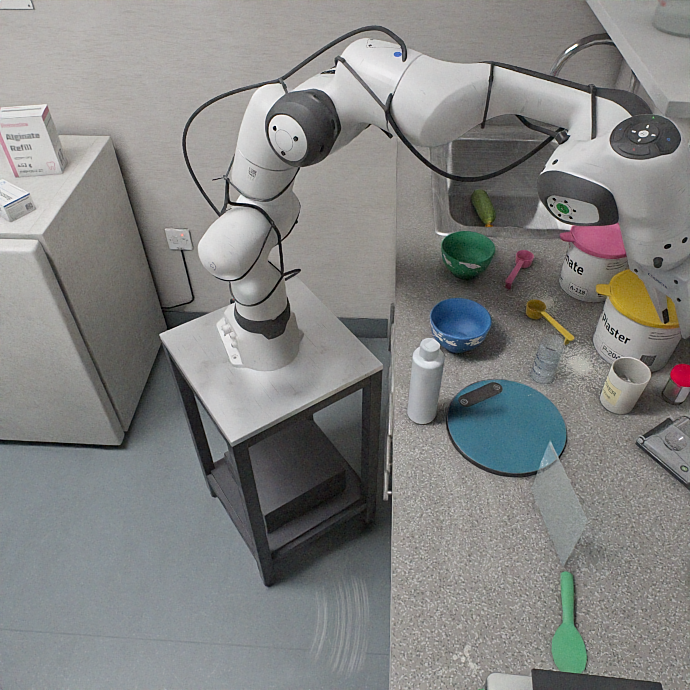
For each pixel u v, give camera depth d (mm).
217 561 1817
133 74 1775
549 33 1629
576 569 864
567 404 1072
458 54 1682
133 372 2136
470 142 1753
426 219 1469
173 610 1717
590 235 1211
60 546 1851
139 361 2186
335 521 1756
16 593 1751
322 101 847
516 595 839
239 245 1109
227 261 1106
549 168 764
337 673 1601
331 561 1815
